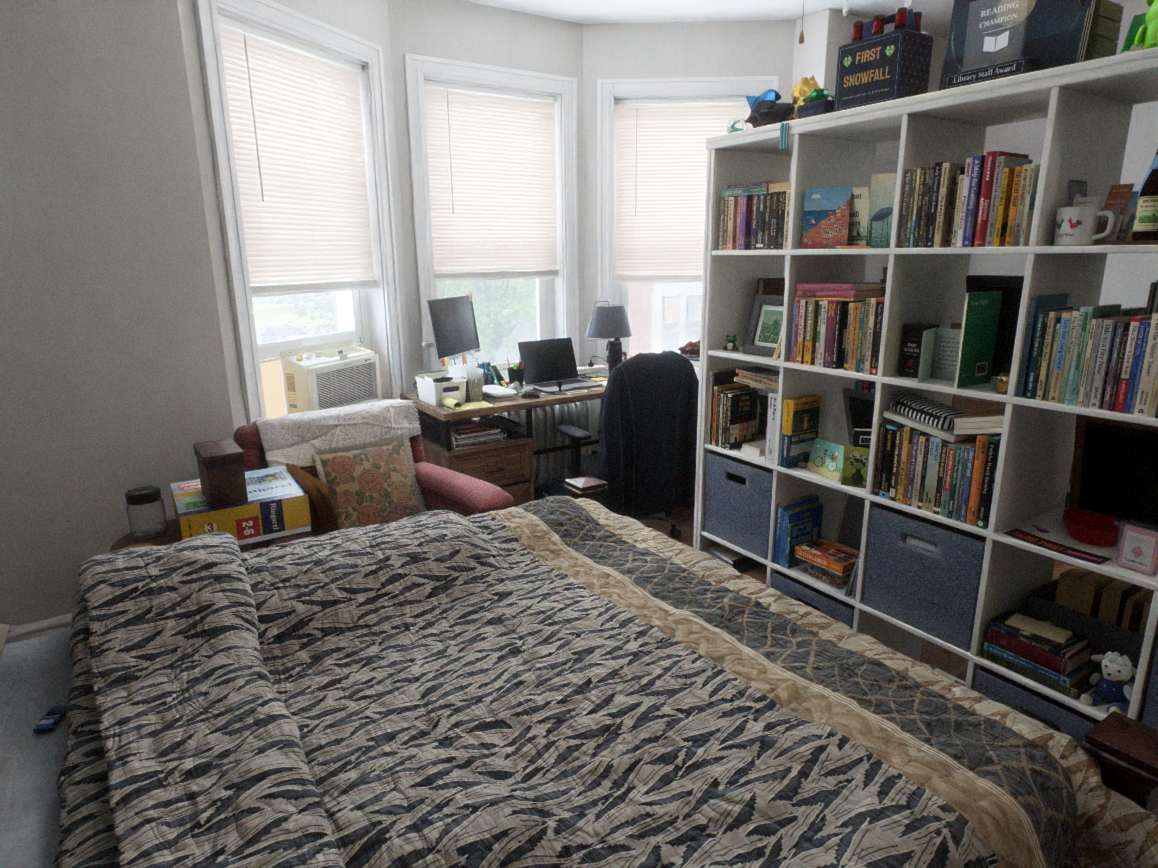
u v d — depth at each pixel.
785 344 2.243
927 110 1.763
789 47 3.970
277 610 1.502
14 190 2.274
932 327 1.914
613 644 1.483
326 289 3.218
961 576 1.858
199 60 2.500
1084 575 1.857
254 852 0.892
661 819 1.029
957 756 1.140
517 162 3.966
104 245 2.431
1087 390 1.557
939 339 1.910
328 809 1.017
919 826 1.008
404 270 3.697
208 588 1.440
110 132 2.378
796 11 3.800
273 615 1.491
